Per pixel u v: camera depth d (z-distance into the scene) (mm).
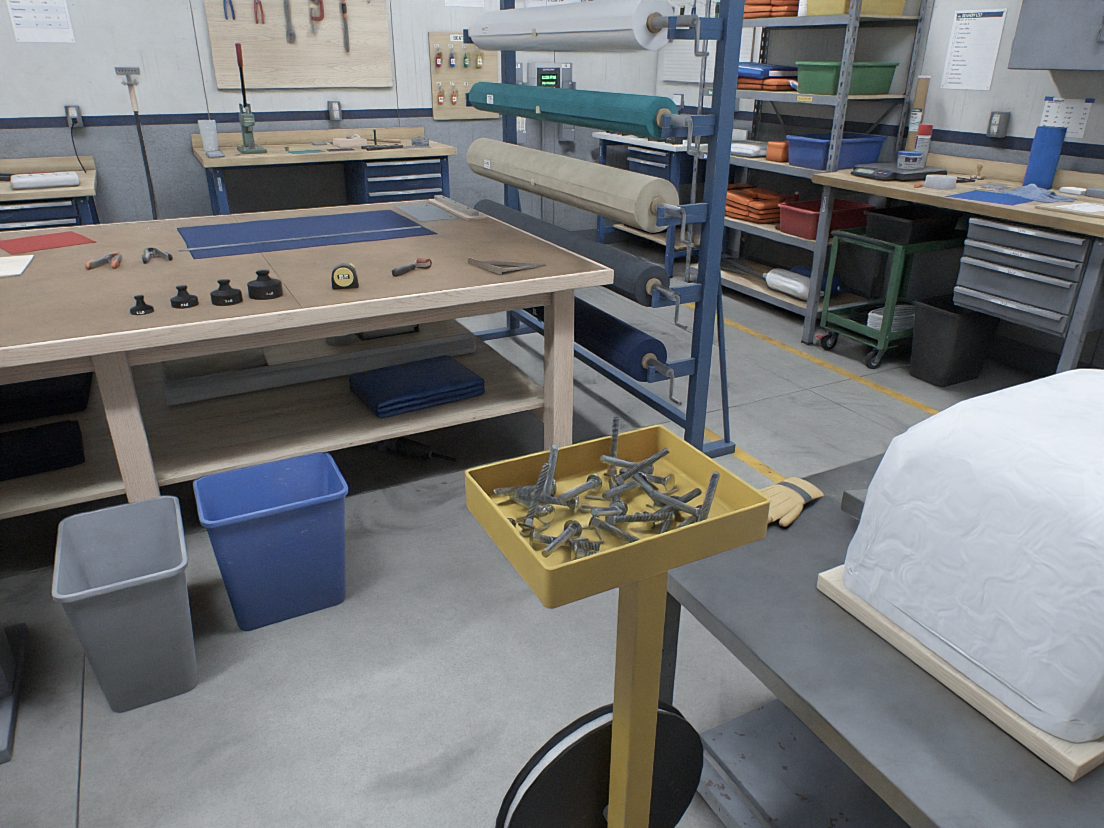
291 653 2056
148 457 2224
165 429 2663
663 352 2889
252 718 1855
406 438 3055
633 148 5552
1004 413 1138
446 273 2550
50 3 4287
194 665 1917
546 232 3304
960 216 3855
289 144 5071
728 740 1555
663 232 5997
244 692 1930
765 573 1364
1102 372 1292
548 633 2134
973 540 1068
